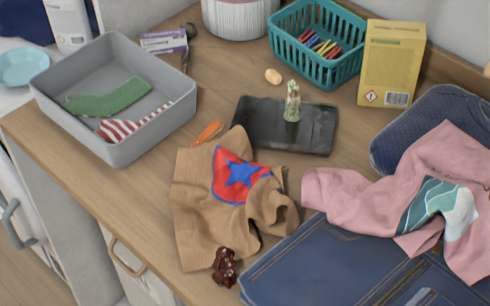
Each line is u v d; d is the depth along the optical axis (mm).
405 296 873
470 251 880
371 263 909
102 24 1242
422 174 916
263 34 1301
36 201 1370
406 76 1105
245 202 1008
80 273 1627
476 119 1065
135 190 1061
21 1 1407
